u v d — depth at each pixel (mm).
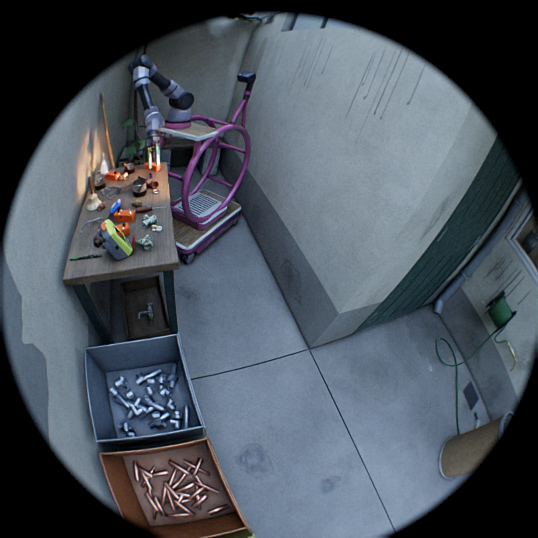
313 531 852
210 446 654
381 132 853
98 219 812
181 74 1837
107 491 445
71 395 531
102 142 1127
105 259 725
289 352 1633
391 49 584
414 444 1337
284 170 1637
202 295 1735
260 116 1817
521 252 1356
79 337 754
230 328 1632
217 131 1287
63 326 609
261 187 2006
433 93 543
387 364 1763
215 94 2233
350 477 1134
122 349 807
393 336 1968
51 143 428
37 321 422
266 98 1667
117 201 853
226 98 2330
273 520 882
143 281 1552
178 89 1000
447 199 849
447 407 1599
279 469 1114
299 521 896
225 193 2661
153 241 837
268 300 1865
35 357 370
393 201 906
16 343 291
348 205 1158
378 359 1774
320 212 1370
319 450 1235
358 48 734
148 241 785
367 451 1271
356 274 1191
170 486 671
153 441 749
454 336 2165
